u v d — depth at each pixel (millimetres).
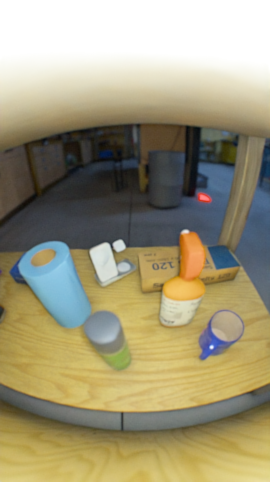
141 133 1423
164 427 299
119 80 87
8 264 613
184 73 70
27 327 387
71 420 303
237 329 312
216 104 140
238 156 470
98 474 53
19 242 1122
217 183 2377
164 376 301
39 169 1986
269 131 215
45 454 70
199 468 58
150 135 1437
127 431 281
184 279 303
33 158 1786
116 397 261
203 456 86
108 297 490
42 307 450
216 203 1635
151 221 1298
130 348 361
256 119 160
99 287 523
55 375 289
